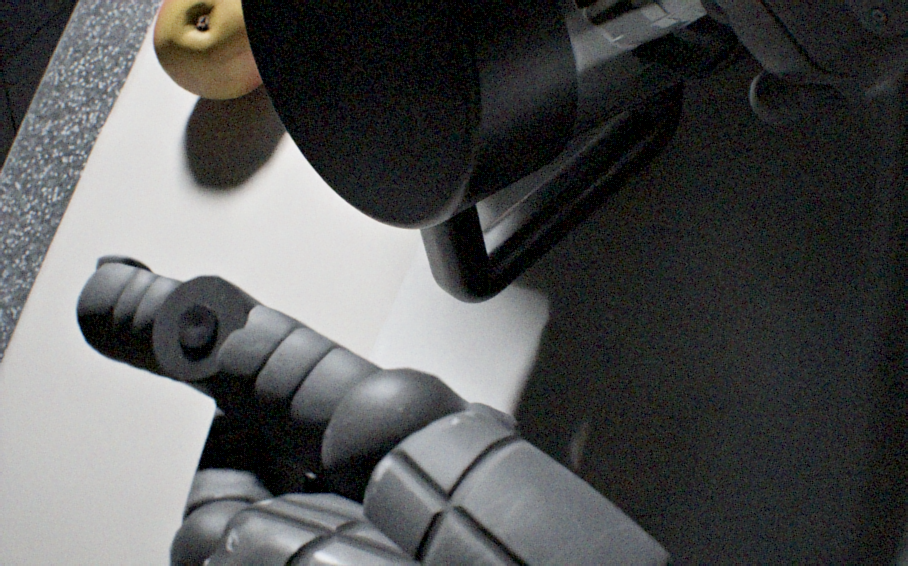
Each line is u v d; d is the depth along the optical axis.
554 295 0.412
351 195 0.329
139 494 0.455
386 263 0.450
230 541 0.121
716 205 0.398
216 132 0.524
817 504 0.339
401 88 0.285
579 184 0.391
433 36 0.266
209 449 0.145
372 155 0.310
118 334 0.149
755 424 0.359
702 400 0.371
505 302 0.419
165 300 0.146
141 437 0.467
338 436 0.129
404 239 0.451
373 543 0.118
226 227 0.496
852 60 0.192
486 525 0.114
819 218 0.379
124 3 0.617
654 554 0.115
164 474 0.454
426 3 0.262
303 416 0.133
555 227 0.387
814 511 0.338
